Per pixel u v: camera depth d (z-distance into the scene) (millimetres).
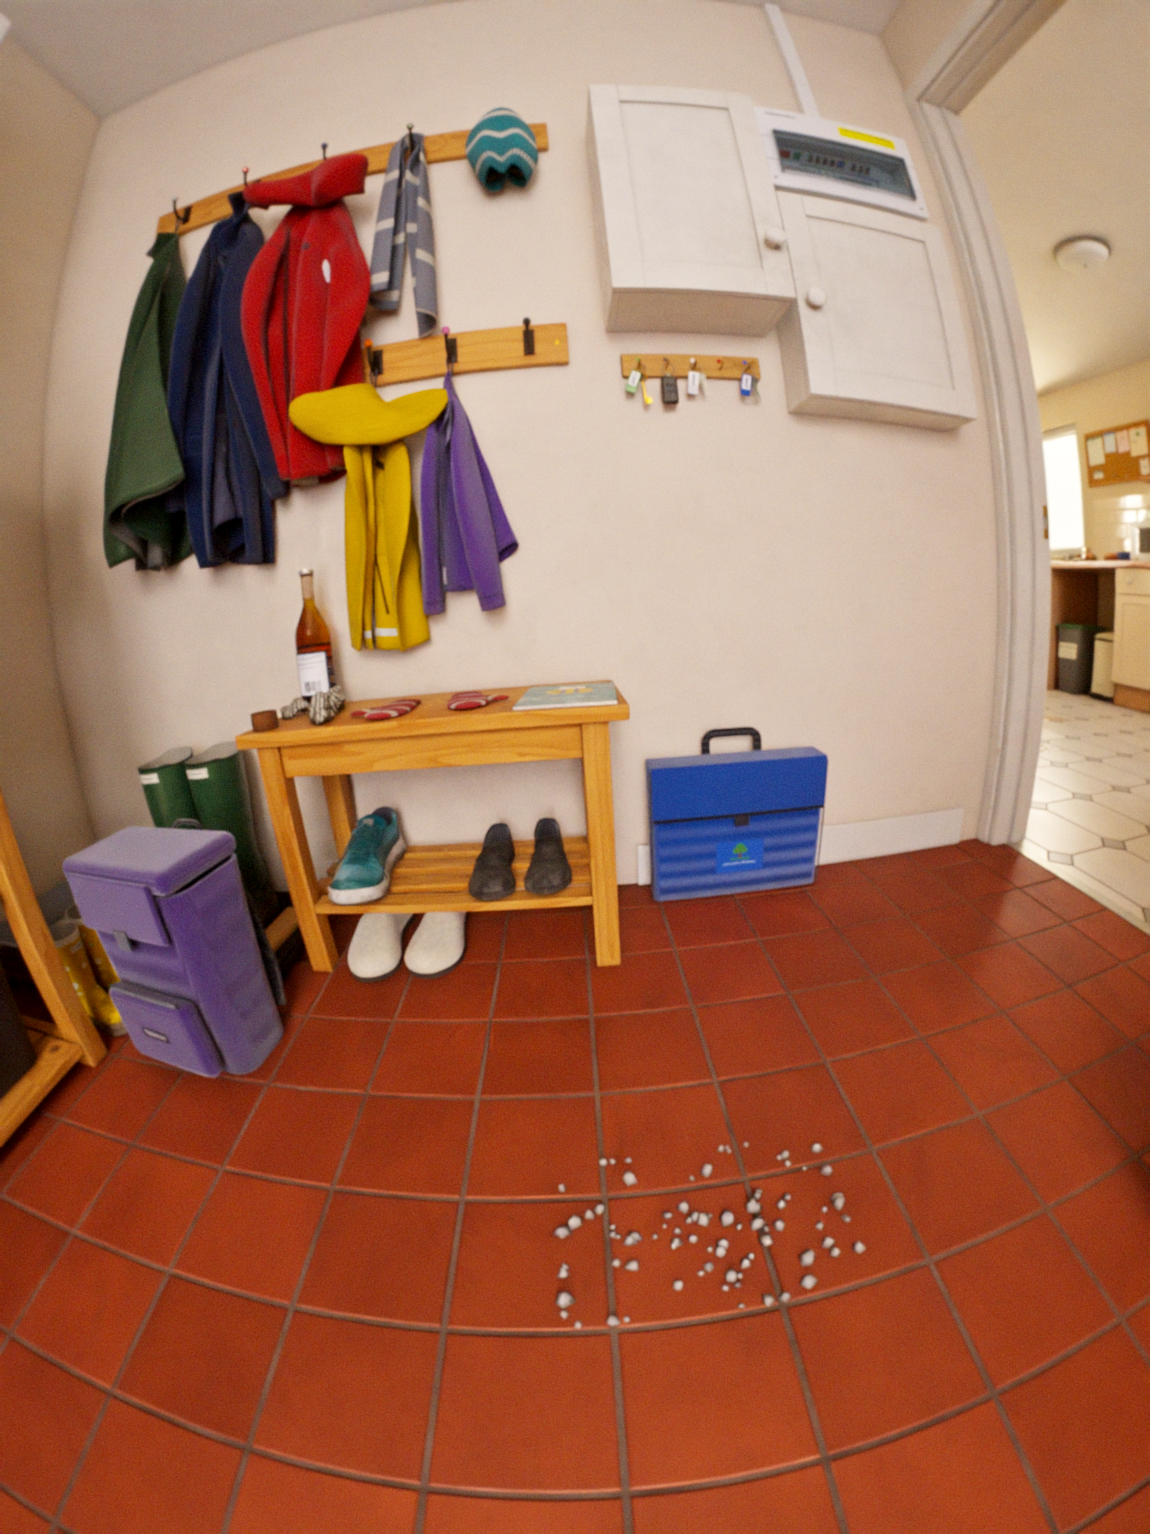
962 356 799
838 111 718
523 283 868
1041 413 3026
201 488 867
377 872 901
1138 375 2011
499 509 948
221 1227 392
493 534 936
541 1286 372
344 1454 189
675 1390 260
